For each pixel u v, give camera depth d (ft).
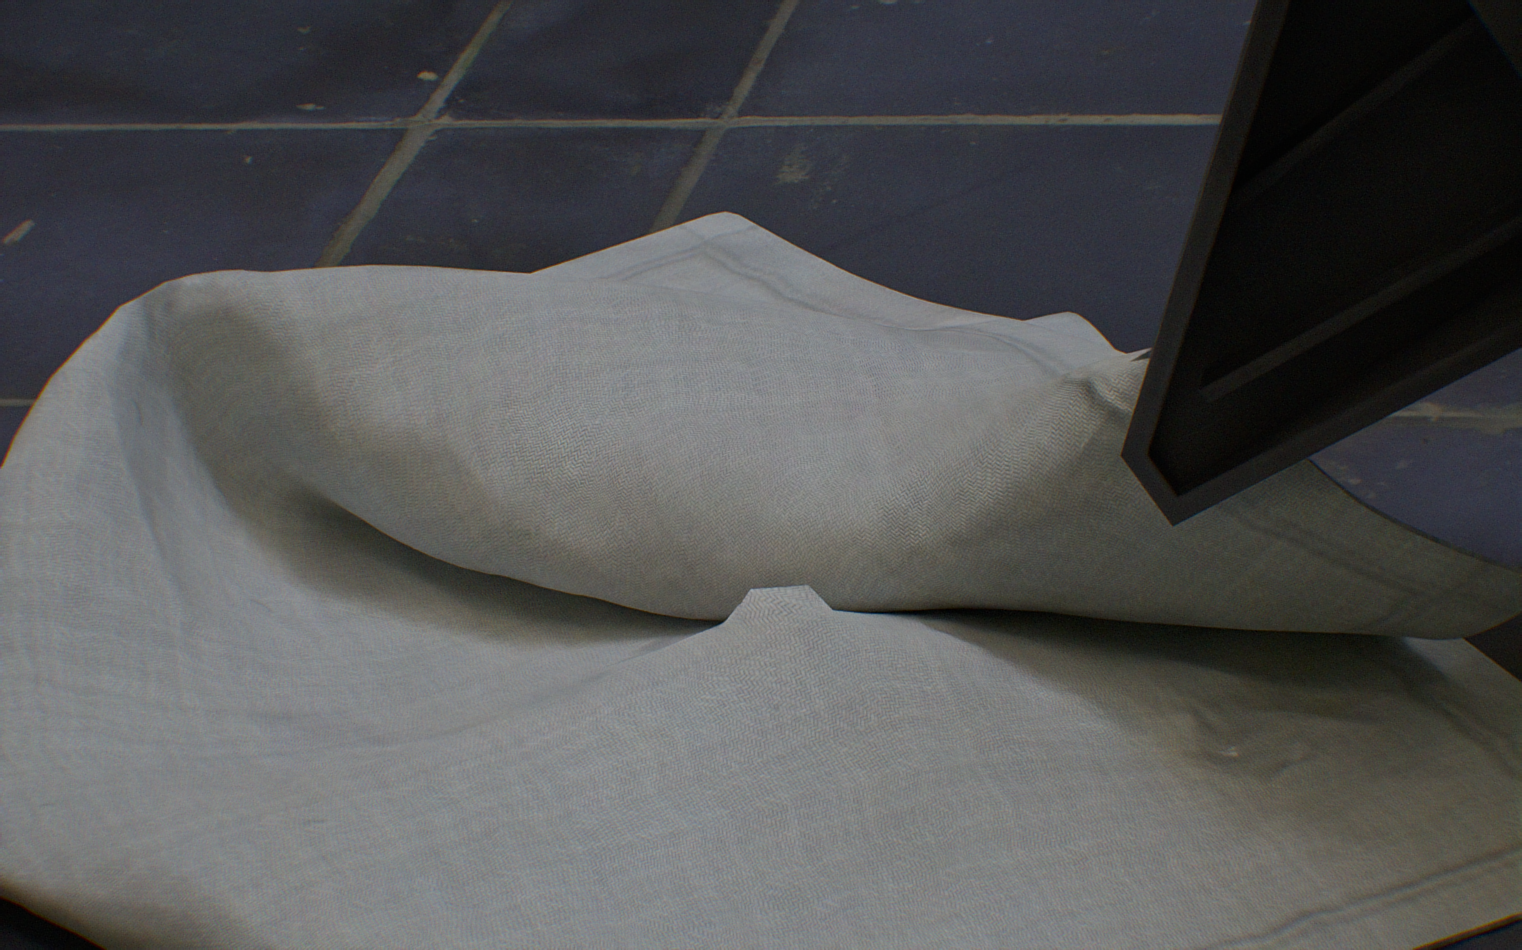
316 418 2.043
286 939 1.735
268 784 1.858
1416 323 1.770
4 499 1.973
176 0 2.800
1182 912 1.772
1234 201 1.742
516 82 2.626
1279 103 1.744
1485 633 1.955
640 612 2.012
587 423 1.981
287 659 2.006
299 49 2.706
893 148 2.486
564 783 1.796
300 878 1.756
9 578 1.951
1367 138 1.744
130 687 1.943
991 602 1.901
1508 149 1.736
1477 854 1.793
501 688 1.963
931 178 2.445
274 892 1.753
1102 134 2.475
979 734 1.829
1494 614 1.855
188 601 1.997
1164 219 2.368
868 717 1.821
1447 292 1.763
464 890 1.744
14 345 2.369
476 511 2.005
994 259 2.345
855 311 2.289
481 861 1.759
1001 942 1.754
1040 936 1.757
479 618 2.045
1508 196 1.743
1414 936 1.746
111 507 1.994
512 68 2.646
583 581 1.983
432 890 1.744
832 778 1.802
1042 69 2.565
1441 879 1.779
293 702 1.974
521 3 2.738
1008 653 1.883
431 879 1.750
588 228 2.431
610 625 2.007
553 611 2.039
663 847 1.772
